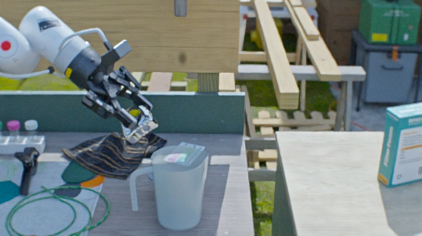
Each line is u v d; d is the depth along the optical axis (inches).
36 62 43.25
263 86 168.00
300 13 126.58
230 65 60.20
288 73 90.74
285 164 57.18
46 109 62.13
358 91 150.89
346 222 48.01
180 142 61.38
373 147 60.49
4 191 51.83
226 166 56.77
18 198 50.82
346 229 47.09
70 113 62.32
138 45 59.31
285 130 140.48
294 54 161.07
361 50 154.34
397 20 144.33
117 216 48.72
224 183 53.85
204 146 60.59
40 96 61.47
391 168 51.98
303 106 152.35
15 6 57.49
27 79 173.20
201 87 62.00
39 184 53.13
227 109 62.00
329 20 168.84
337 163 57.35
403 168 52.44
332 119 146.43
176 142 61.37
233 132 63.17
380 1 146.91
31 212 48.85
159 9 57.67
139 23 58.30
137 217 48.64
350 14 168.08
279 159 60.10
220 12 57.78
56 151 59.22
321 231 46.89
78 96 61.45
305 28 115.57
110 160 55.95
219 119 62.51
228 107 61.90
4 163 56.63
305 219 48.49
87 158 56.76
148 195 51.84
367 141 61.77
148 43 59.22
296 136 62.83
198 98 61.48
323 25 178.14
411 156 52.15
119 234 46.38
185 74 177.25
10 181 53.48
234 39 58.98
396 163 51.87
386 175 52.90
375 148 60.29
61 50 41.55
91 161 56.15
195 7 57.57
